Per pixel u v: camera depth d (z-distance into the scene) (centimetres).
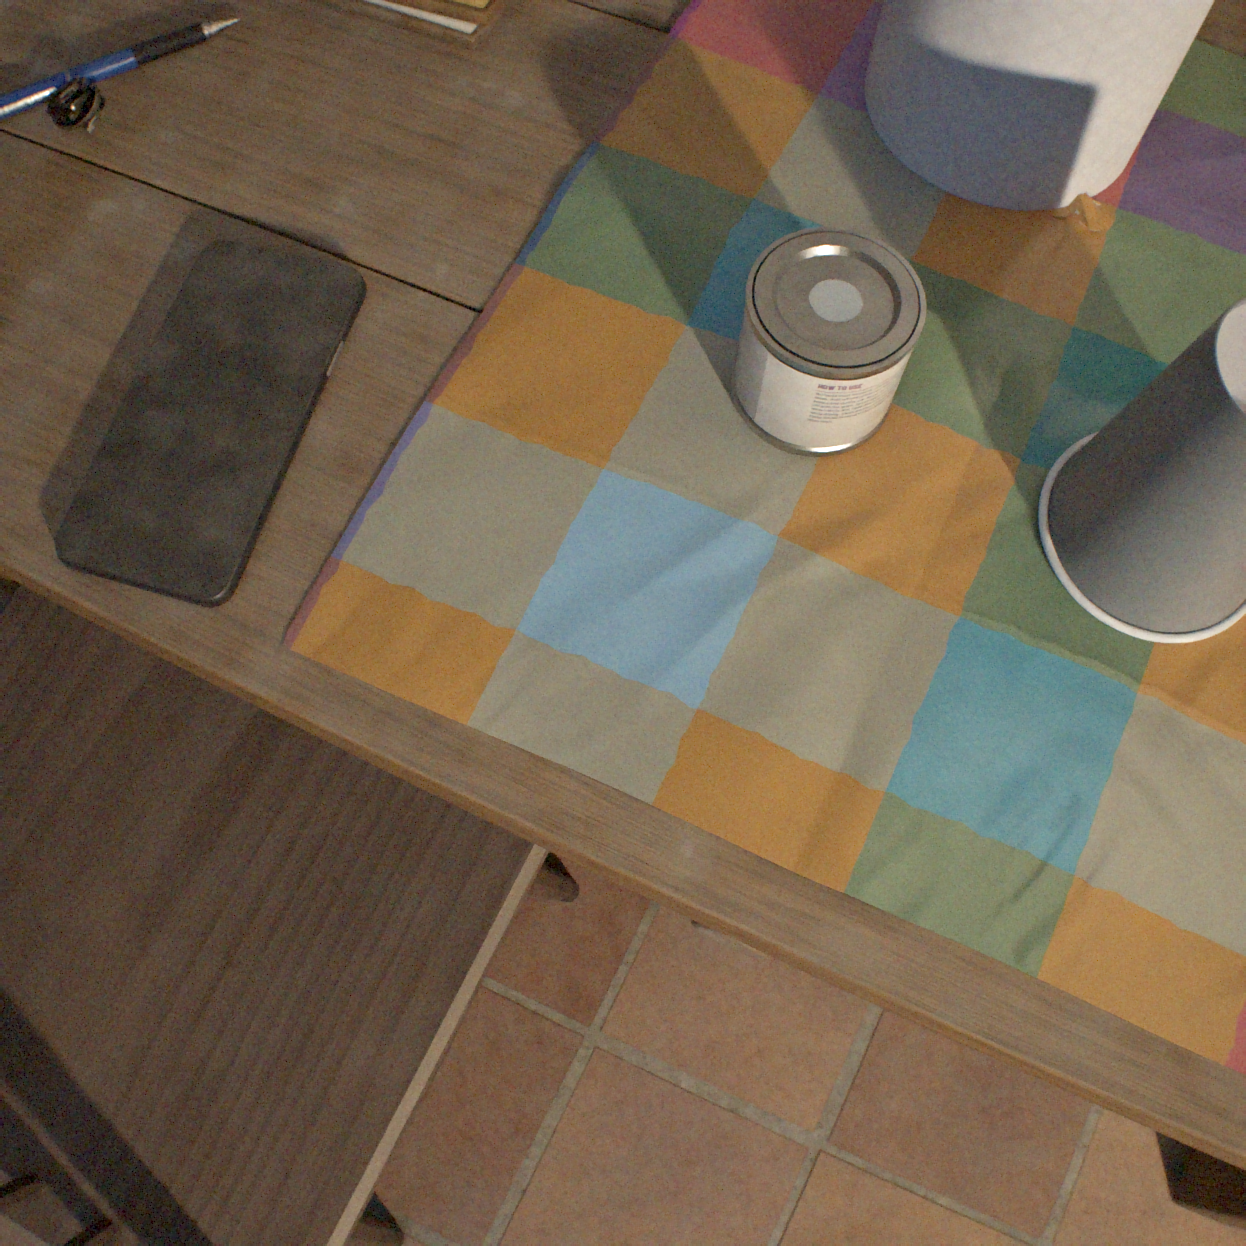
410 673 40.4
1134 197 48.0
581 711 40.0
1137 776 39.3
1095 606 41.0
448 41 50.8
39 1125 62.9
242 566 41.3
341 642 40.8
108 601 41.4
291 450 42.9
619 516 42.5
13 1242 100.0
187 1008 65.4
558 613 41.2
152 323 45.6
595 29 51.3
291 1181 62.1
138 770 70.3
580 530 42.3
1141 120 44.2
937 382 44.4
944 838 38.5
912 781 39.2
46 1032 64.7
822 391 39.2
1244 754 39.5
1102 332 45.6
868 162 48.5
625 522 42.4
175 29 51.5
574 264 46.5
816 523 42.5
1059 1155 103.7
